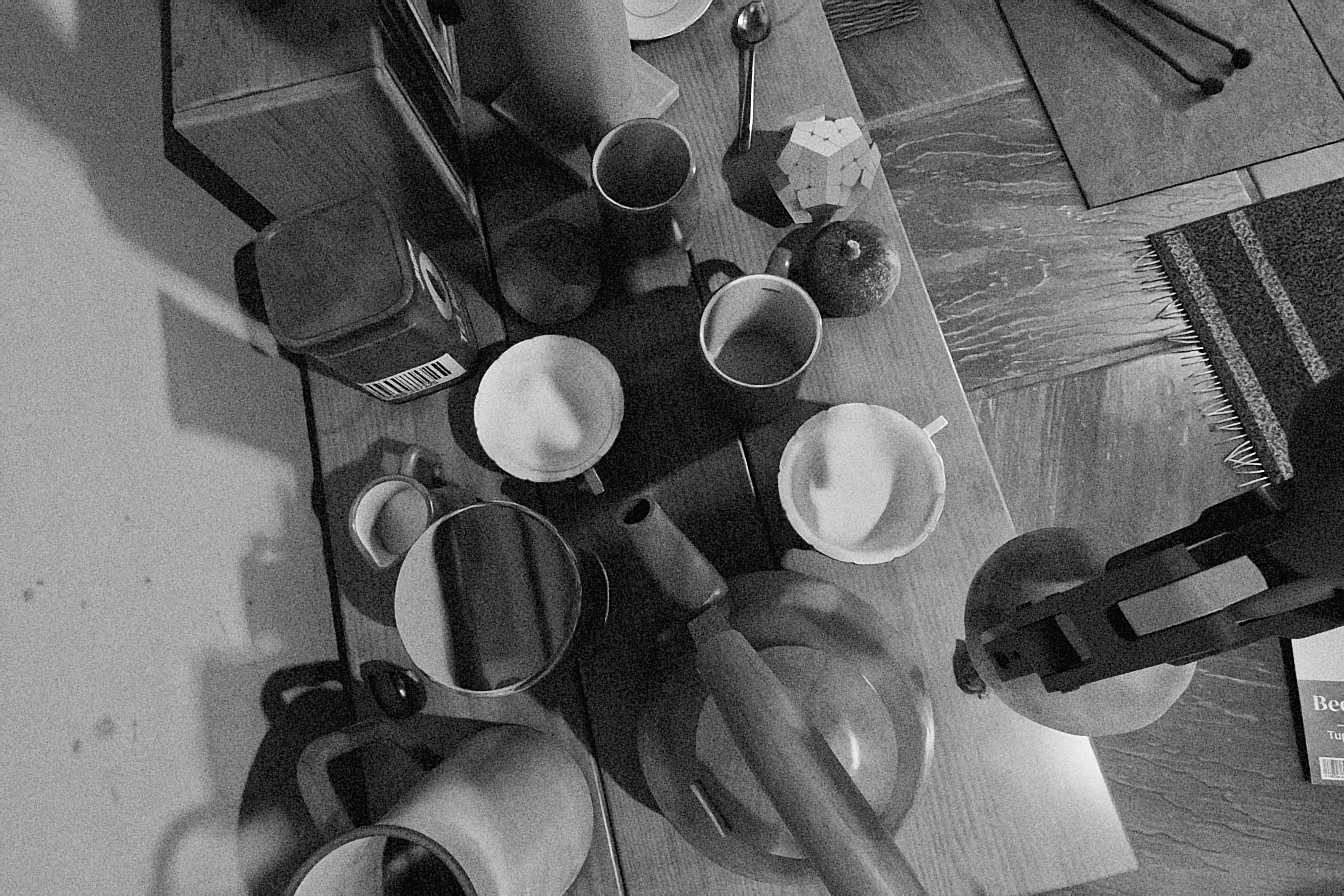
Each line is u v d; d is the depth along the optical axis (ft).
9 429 1.094
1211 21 4.467
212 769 1.318
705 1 1.953
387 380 1.683
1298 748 3.593
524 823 1.274
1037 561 0.881
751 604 1.283
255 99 1.352
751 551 1.677
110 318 1.360
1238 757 3.613
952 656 1.584
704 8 1.946
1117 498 3.938
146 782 1.171
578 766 1.602
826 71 1.931
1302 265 4.083
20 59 1.307
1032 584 0.862
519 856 1.207
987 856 1.494
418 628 1.249
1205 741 3.642
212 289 1.709
